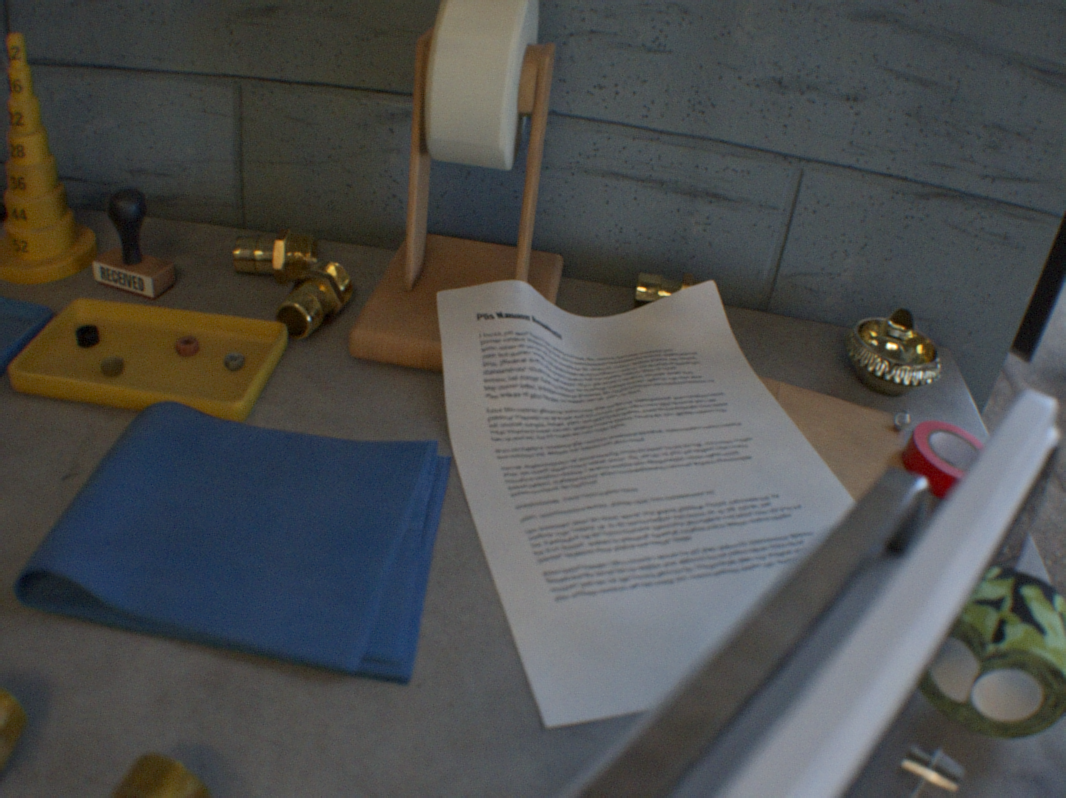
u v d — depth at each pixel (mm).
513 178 634
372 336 535
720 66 568
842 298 648
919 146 576
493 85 462
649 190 624
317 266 575
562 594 408
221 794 311
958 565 184
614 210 637
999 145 565
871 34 540
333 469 457
